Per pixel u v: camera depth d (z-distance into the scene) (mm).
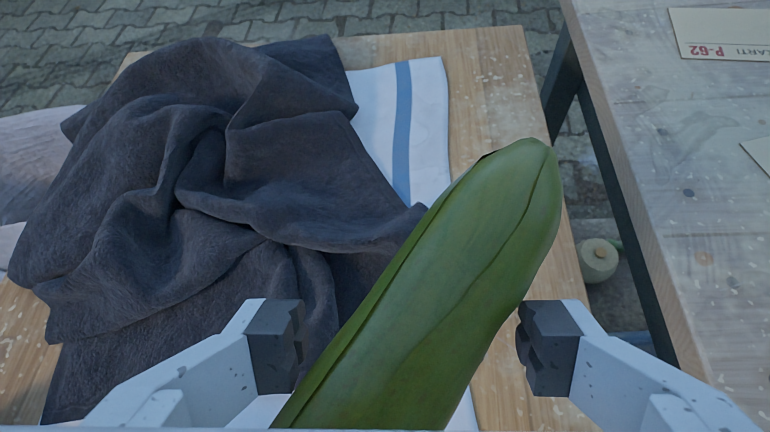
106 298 263
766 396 190
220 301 278
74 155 329
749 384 193
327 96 326
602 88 305
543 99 526
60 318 275
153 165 303
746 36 314
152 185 307
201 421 76
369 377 79
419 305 82
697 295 217
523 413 231
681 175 257
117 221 270
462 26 1607
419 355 78
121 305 257
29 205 673
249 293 278
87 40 1807
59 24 1899
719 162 259
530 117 345
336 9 1746
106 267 250
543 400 233
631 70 309
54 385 258
